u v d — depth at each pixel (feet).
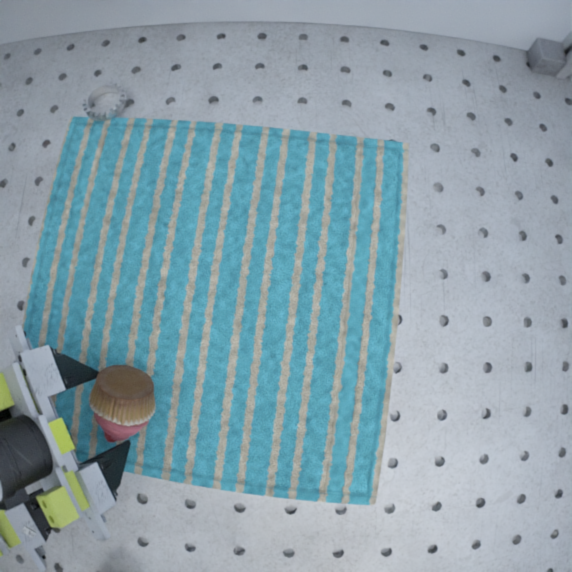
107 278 1.556
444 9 1.561
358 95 1.676
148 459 1.467
